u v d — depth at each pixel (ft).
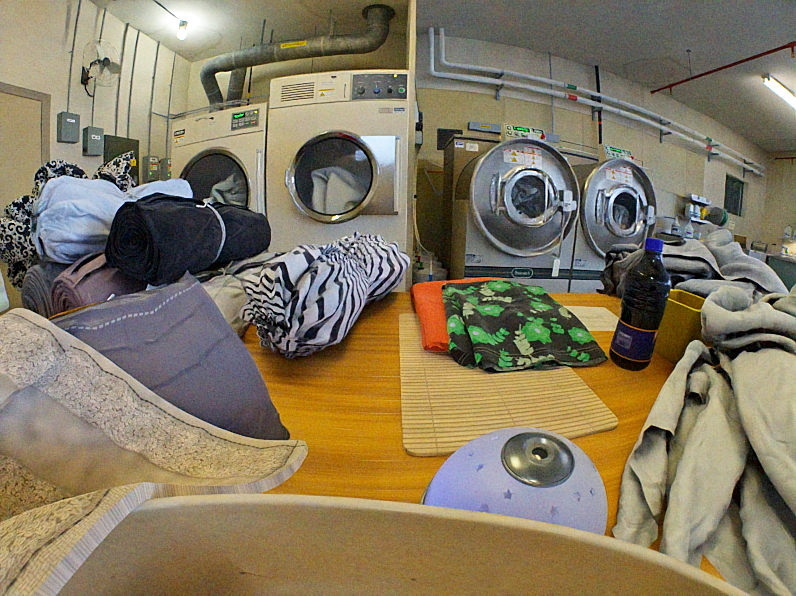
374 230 6.715
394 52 9.812
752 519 0.231
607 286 2.038
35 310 0.826
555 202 6.128
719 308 0.586
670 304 0.967
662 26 5.472
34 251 1.433
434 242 12.172
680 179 11.411
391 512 0.165
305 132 5.995
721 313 0.573
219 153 5.897
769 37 3.449
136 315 0.419
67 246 0.819
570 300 1.896
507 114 10.686
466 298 1.494
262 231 1.698
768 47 3.794
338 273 1.116
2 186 2.927
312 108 5.835
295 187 6.254
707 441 0.403
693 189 11.556
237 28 7.601
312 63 9.042
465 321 1.225
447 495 0.389
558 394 0.870
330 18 7.652
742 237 11.007
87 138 5.054
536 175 6.000
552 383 0.935
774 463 0.233
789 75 4.230
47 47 2.970
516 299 1.472
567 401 0.828
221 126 5.779
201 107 9.925
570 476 0.339
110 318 0.365
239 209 1.494
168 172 9.258
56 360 0.227
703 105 9.349
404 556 0.177
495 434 0.471
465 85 10.321
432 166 11.293
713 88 7.531
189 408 0.434
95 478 0.219
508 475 0.359
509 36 9.001
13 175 3.153
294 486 0.545
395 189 6.335
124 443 0.281
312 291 0.991
